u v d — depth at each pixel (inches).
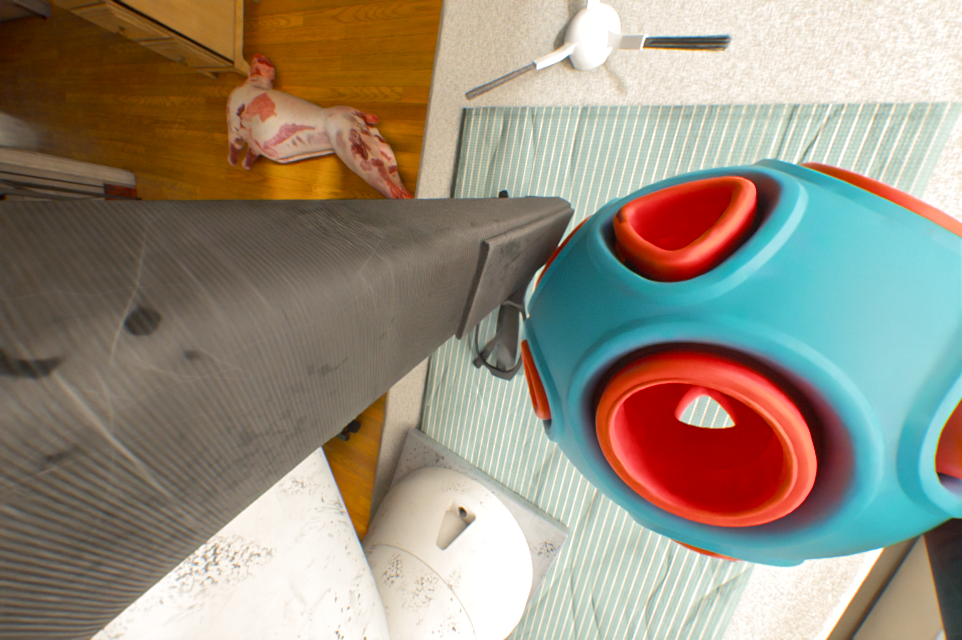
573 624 10.55
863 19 6.19
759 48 6.85
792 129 6.76
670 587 9.11
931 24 5.87
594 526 9.79
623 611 9.79
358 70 51.37
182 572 4.58
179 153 74.59
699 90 7.36
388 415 12.72
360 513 66.11
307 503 6.08
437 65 9.88
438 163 10.30
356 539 7.25
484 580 8.82
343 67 52.47
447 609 7.86
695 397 3.29
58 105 96.67
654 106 7.68
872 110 6.26
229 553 4.92
